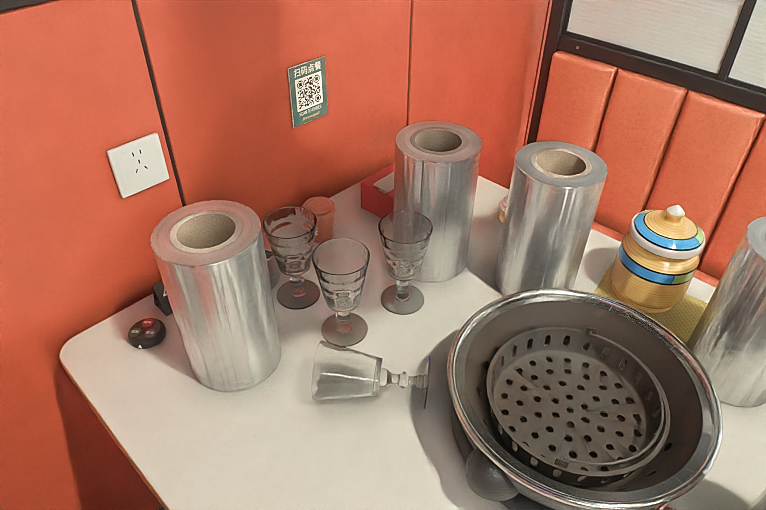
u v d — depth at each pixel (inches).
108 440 44.14
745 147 51.32
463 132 36.92
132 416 31.47
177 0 32.30
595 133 61.88
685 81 53.62
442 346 35.64
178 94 35.17
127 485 48.15
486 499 25.90
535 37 63.75
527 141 70.09
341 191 51.26
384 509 27.46
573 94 61.10
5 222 30.85
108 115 32.47
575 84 60.48
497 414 28.11
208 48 35.20
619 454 28.03
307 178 47.25
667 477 24.82
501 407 30.28
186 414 31.63
